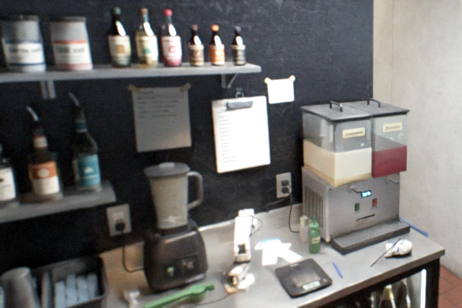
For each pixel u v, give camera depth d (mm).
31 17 1379
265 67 2027
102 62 1659
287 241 2084
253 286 1732
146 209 1845
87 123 1668
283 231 2182
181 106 1846
